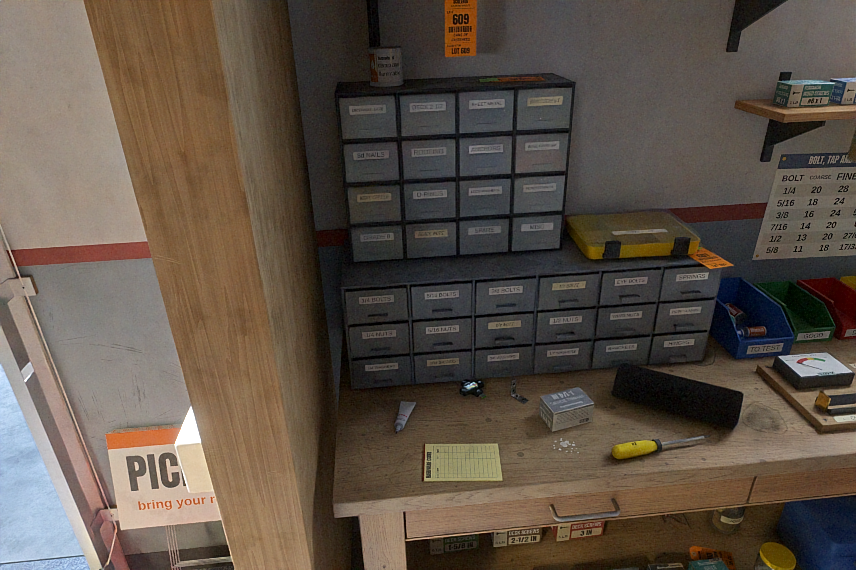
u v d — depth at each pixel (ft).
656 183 4.928
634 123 4.676
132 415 5.464
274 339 2.710
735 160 4.904
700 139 4.791
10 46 4.004
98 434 5.523
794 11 4.407
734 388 4.317
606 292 4.257
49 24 3.968
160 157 2.176
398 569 3.954
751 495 3.978
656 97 4.599
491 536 5.897
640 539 5.852
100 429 5.499
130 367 5.230
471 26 3.562
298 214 3.836
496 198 4.511
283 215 3.222
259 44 2.861
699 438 3.788
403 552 3.884
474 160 4.134
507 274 4.148
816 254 5.398
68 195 4.495
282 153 3.342
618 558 5.664
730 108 4.698
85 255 4.722
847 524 5.196
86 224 4.610
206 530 6.215
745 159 4.909
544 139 4.636
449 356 4.375
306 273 4.031
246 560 3.180
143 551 6.263
